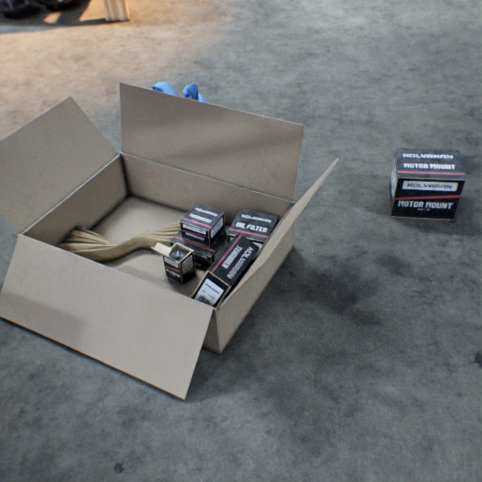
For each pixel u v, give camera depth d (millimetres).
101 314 1051
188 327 983
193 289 1174
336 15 2222
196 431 942
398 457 898
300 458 902
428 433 926
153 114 1258
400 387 989
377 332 1077
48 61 2022
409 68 1869
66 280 1086
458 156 1293
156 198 1386
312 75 1871
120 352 1030
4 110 1774
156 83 1716
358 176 1449
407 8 2228
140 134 1298
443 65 1869
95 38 2158
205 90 1829
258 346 1063
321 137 1593
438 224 1298
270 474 885
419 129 1597
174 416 964
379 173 1454
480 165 1458
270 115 1696
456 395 975
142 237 1250
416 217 1315
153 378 1001
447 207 1284
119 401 991
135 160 1335
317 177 1454
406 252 1235
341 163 1495
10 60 2034
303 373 1016
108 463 910
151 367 1004
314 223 1320
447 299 1132
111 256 1241
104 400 994
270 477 882
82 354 1069
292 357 1042
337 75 1862
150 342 1009
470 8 2187
